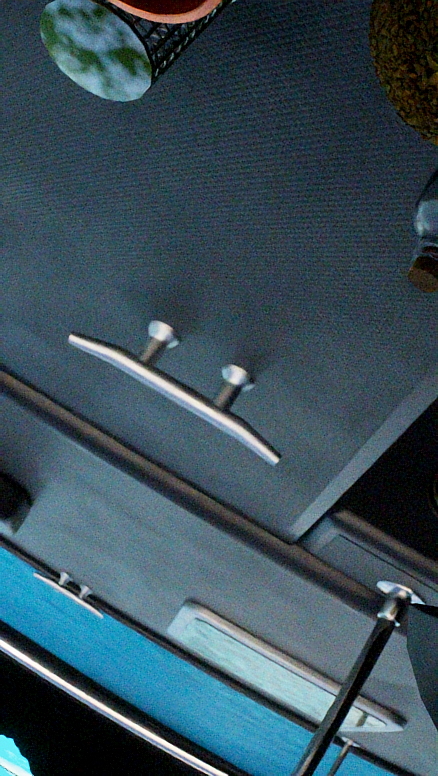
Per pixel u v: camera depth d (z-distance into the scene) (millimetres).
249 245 620
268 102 484
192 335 790
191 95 514
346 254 567
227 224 612
